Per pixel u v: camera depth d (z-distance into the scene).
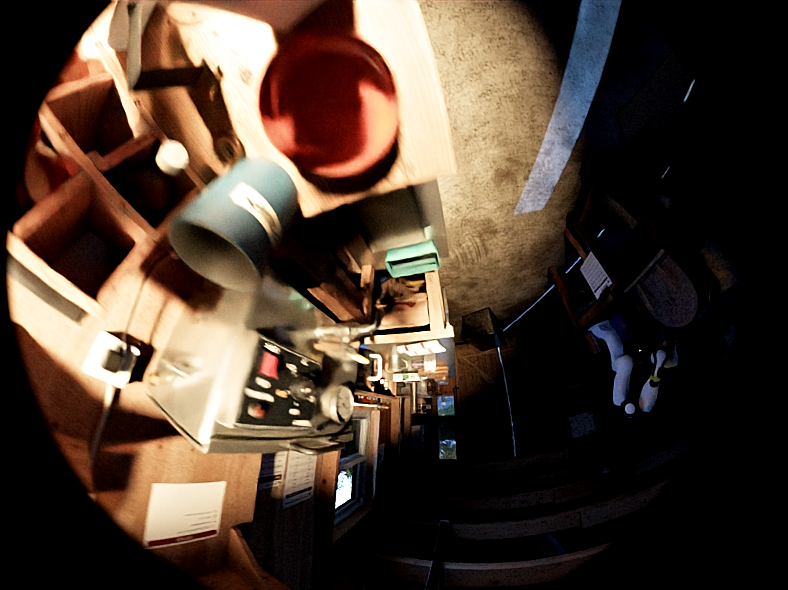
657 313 0.469
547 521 0.602
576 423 1.702
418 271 0.672
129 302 0.248
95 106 0.078
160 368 0.232
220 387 0.174
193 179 0.198
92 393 0.130
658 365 0.491
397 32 0.104
